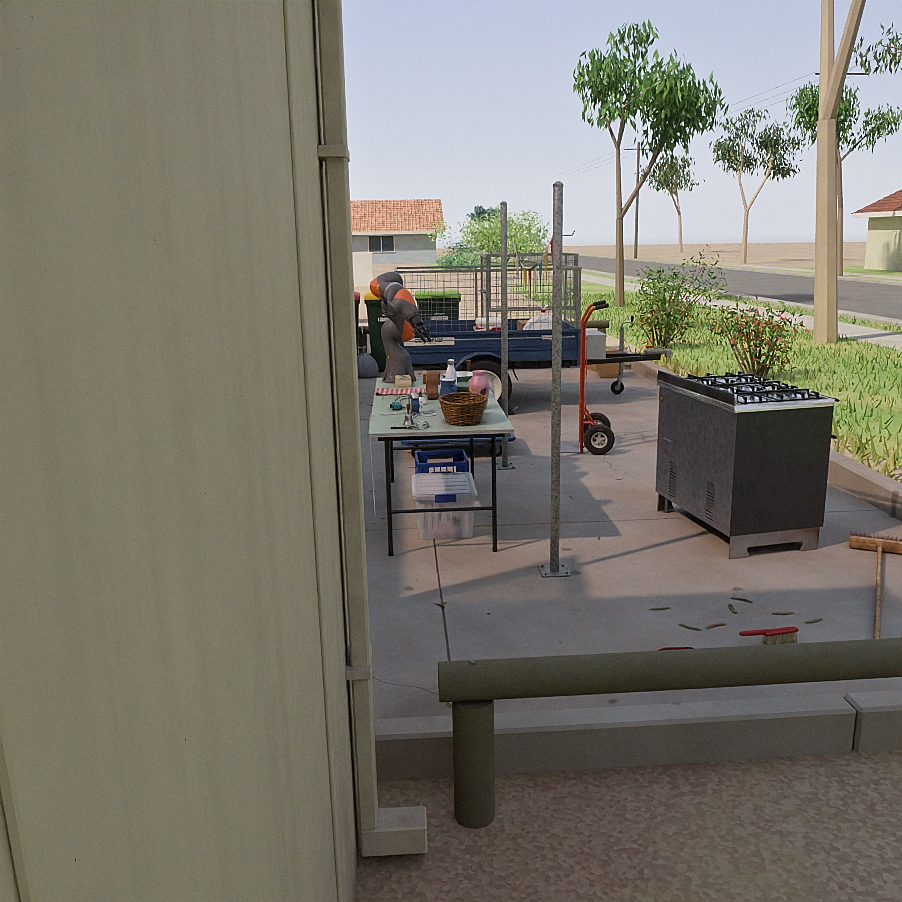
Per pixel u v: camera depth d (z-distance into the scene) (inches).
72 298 17.74
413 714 124.91
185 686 25.60
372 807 92.60
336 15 73.78
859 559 180.39
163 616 23.58
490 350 334.37
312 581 60.56
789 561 180.17
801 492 182.18
